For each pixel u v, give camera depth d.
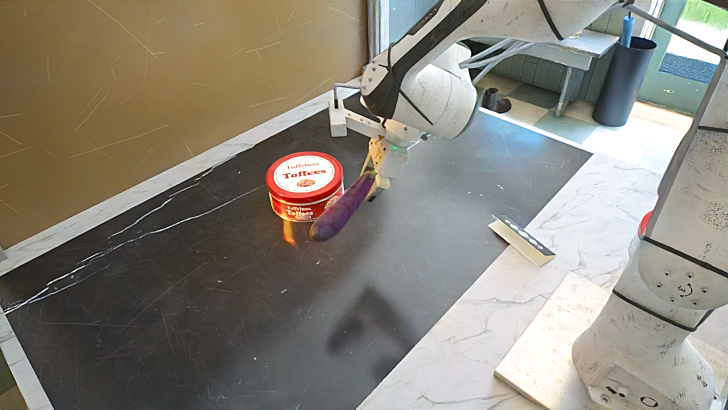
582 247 0.990
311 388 0.758
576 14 0.473
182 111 1.208
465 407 0.727
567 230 1.032
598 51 2.429
